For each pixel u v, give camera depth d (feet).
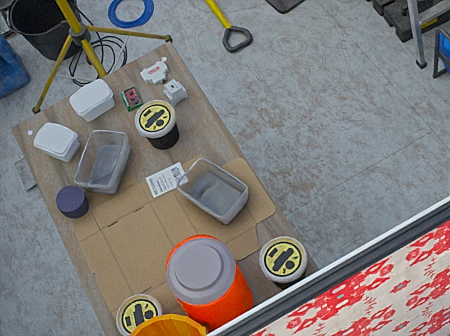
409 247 3.991
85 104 8.216
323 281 3.703
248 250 7.269
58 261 10.638
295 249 6.772
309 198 10.357
